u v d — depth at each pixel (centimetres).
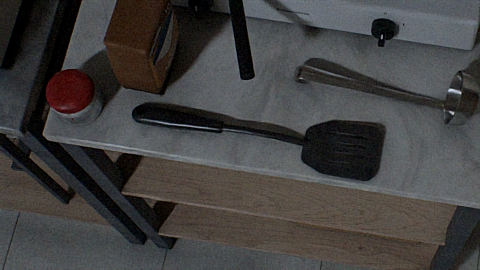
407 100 125.8
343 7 123.5
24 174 187.5
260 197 154.2
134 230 189.4
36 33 128.5
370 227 152.9
